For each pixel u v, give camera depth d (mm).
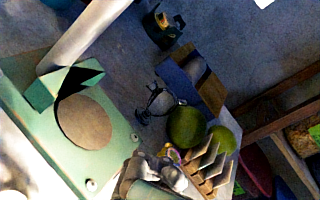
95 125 337
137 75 505
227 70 1329
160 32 618
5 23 331
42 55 334
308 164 1118
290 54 1205
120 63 482
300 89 1248
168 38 652
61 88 278
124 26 566
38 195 256
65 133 297
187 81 539
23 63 306
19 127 272
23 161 262
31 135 271
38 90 270
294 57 1204
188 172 452
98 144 325
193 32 1313
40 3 400
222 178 468
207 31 1289
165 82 557
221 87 669
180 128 437
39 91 270
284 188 1343
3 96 267
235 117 1364
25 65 306
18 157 260
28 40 345
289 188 1398
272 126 948
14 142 264
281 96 1290
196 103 552
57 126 297
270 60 1244
